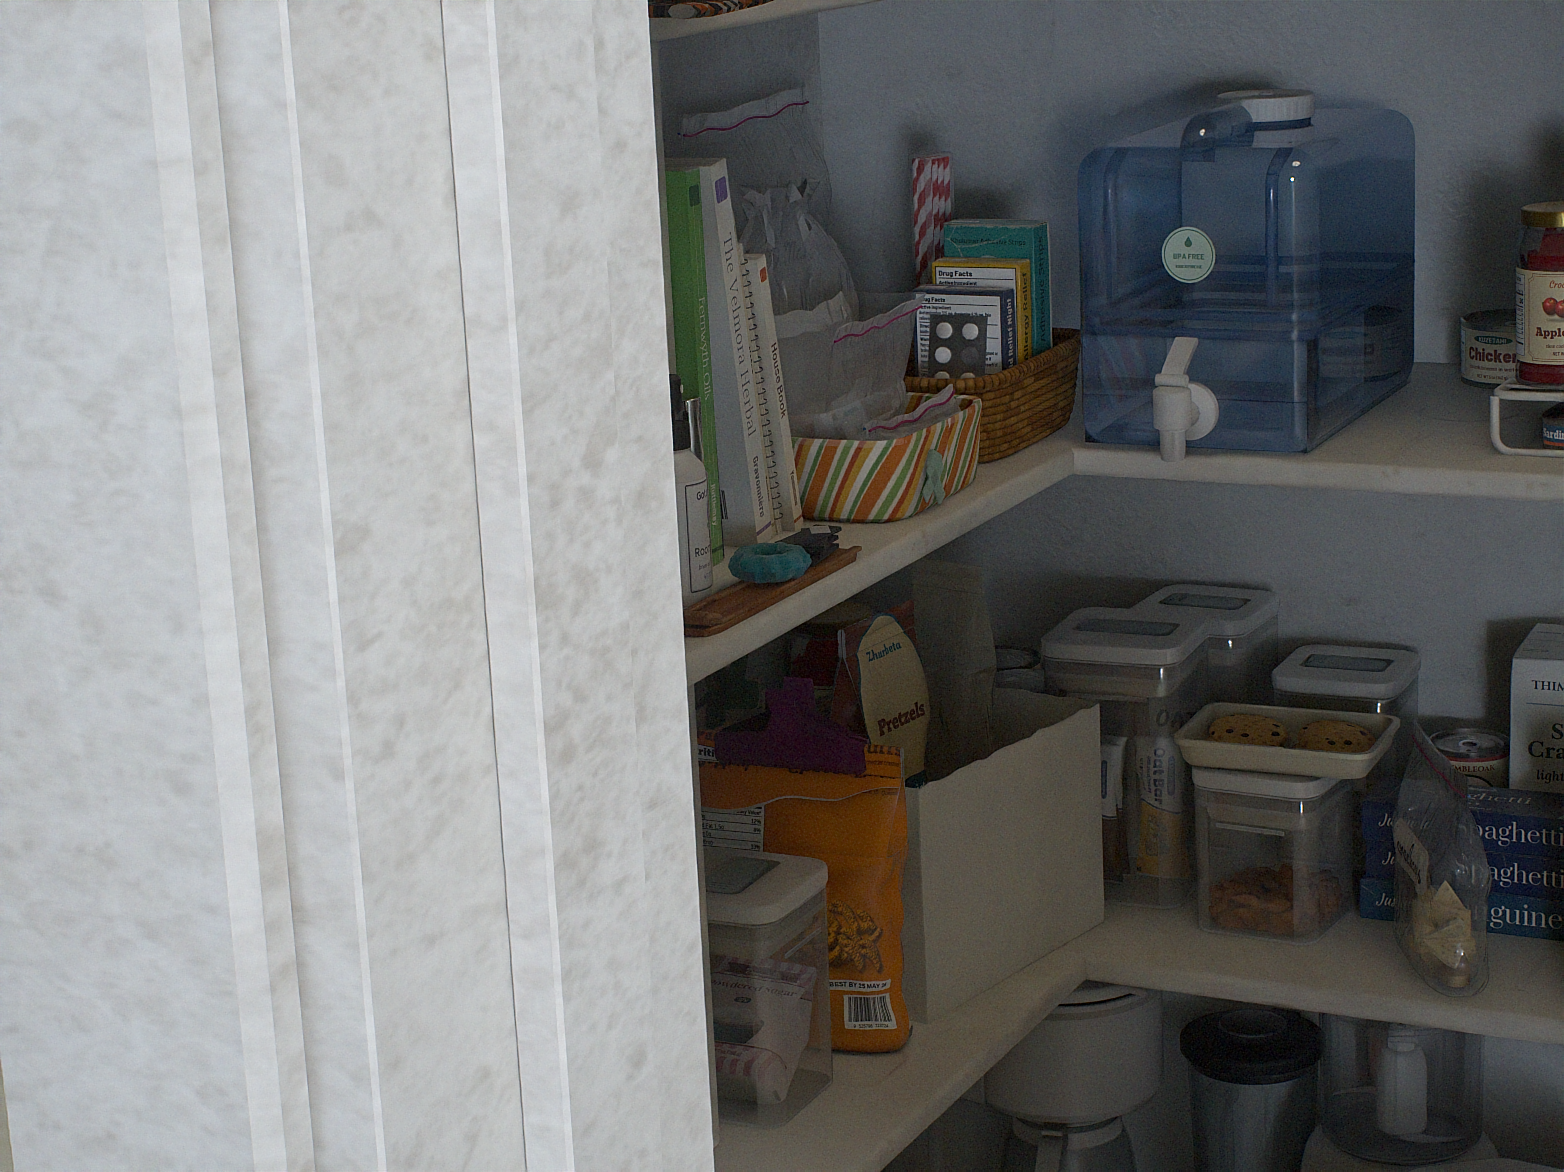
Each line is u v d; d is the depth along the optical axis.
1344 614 2.625
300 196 0.515
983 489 2.157
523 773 0.577
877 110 2.710
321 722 0.539
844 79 2.718
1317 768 2.336
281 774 0.546
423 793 0.560
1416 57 2.483
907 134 2.703
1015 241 2.309
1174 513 2.674
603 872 0.598
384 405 0.540
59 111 0.512
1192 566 2.678
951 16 2.657
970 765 2.263
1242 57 2.549
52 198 0.517
